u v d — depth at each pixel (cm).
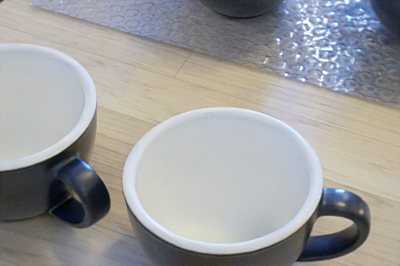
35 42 67.2
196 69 65.1
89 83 54.9
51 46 66.9
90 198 51.7
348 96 63.2
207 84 64.2
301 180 52.3
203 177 55.4
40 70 57.7
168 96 63.5
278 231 47.7
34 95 58.8
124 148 60.5
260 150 54.1
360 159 59.5
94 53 66.4
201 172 55.3
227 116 53.3
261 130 53.3
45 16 69.1
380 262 54.4
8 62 57.6
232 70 65.0
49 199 54.0
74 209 55.0
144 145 51.8
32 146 59.4
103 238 55.9
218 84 64.2
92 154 60.2
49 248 55.5
